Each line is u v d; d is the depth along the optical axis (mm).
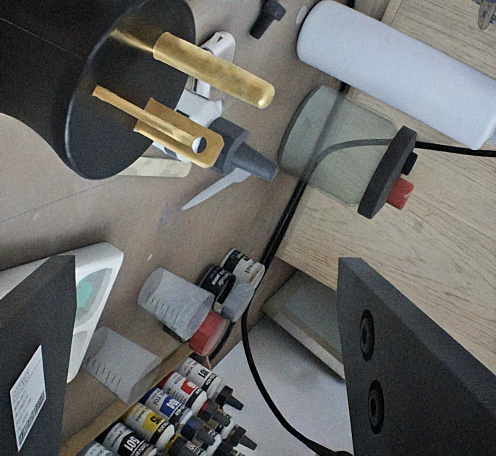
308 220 705
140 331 438
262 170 221
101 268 288
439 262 654
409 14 602
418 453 68
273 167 221
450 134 389
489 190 613
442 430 62
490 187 612
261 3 326
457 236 639
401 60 380
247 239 587
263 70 385
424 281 666
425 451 66
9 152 203
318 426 774
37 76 90
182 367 557
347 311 109
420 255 661
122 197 301
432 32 597
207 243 475
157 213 353
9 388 73
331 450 642
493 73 583
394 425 78
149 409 486
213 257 511
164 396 506
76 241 281
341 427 789
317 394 836
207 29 287
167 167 327
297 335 871
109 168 106
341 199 682
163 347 517
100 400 436
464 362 63
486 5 406
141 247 358
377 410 85
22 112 97
